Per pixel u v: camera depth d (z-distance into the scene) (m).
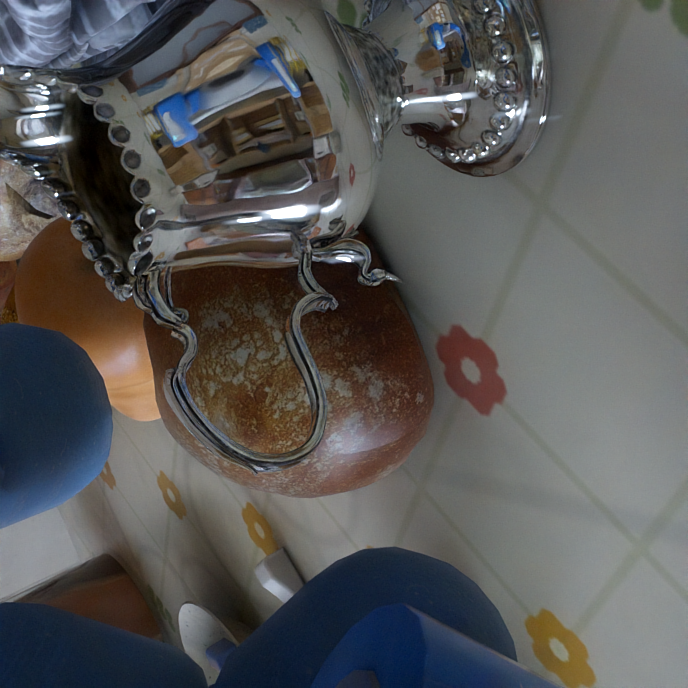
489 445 0.340
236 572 0.564
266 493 0.493
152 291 0.229
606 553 0.315
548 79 0.258
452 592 0.095
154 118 0.222
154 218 0.221
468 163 0.291
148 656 0.102
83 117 0.252
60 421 0.122
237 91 0.225
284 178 0.230
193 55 0.227
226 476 0.360
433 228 0.319
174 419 0.352
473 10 0.258
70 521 0.799
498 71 0.260
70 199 0.257
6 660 0.094
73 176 0.257
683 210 0.244
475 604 0.095
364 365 0.328
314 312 0.326
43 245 0.429
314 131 0.227
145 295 0.229
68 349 0.128
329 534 0.457
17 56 0.349
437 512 0.381
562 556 0.333
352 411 0.330
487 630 0.094
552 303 0.291
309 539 0.476
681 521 0.285
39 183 0.512
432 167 0.308
